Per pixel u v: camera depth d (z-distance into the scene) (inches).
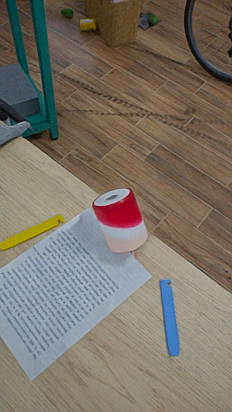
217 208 67.13
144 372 19.63
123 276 22.34
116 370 19.57
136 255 23.14
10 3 61.01
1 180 25.33
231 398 19.28
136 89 82.16
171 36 93.43
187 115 79.07
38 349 19.82
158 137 75.15
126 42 90.01
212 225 65.18
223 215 66.49
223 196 68.64
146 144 73.91
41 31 51.20
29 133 67.30
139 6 82.46
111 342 20.30
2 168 25.86
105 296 21.61
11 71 67.94
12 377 19.03
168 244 62.61
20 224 23.67
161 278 22.47
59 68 83.91
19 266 22.18
